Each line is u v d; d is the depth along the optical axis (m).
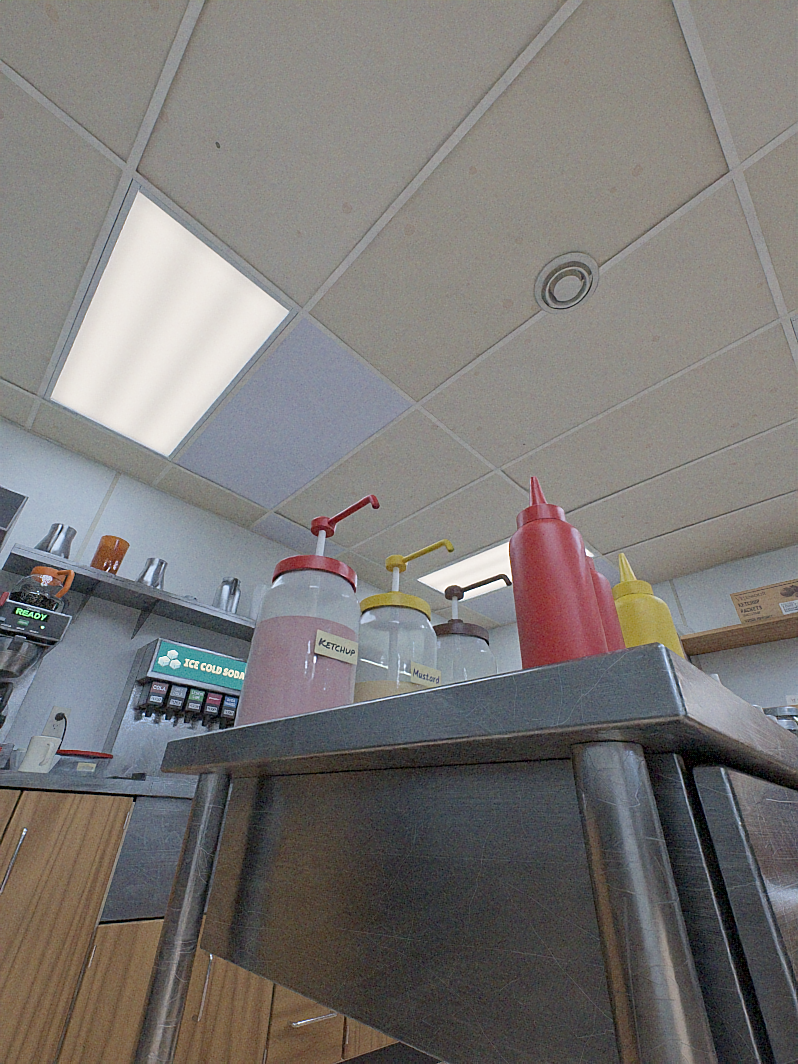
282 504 2.675
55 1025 1.144
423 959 0.329
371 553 3.132
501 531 2.850
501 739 0.262
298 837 0.474
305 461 2.353
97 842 1.330
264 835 0.515
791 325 1.625
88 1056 1.163
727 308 1.585
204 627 2.464
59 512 2.203
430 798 0.379
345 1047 1.587
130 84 1.158
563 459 2.275
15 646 1.446
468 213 1.378
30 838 1.236
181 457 2.373
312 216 1.397
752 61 1.079
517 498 2.555
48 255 1.526
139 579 2.170
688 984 0.197
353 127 1.215
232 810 0.581
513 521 2.752
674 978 0.196
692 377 1.834
